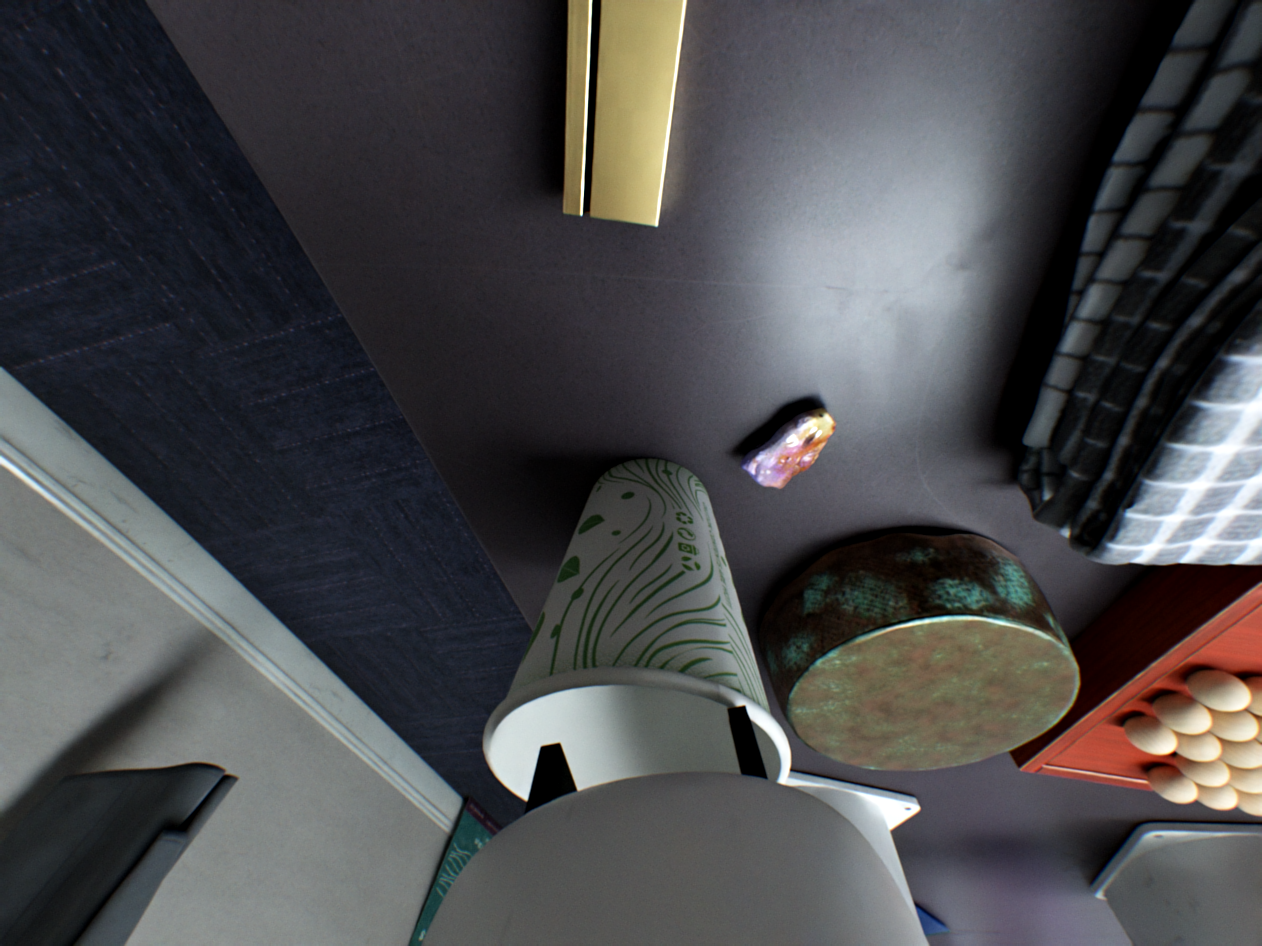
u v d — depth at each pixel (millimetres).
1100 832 366
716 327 170
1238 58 107
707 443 197
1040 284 157
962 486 202
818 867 63
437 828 2316
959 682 205
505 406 193
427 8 128
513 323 174
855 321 166
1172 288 122
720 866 61
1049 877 417
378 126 143
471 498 220
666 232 154
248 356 1162
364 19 130
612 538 156
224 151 929
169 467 1368
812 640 208
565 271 163
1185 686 223
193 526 1494
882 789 352
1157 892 355
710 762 156
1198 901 335
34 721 1174
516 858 69
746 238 154
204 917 1412
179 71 869
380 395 1201
